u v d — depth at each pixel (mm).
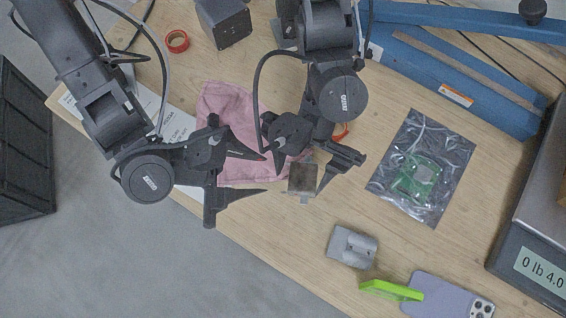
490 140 758
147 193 451
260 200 727
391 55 773
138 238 1603
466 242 690
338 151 571
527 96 723
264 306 1501
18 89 1553
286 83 812
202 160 467
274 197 728
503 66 819
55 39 423
